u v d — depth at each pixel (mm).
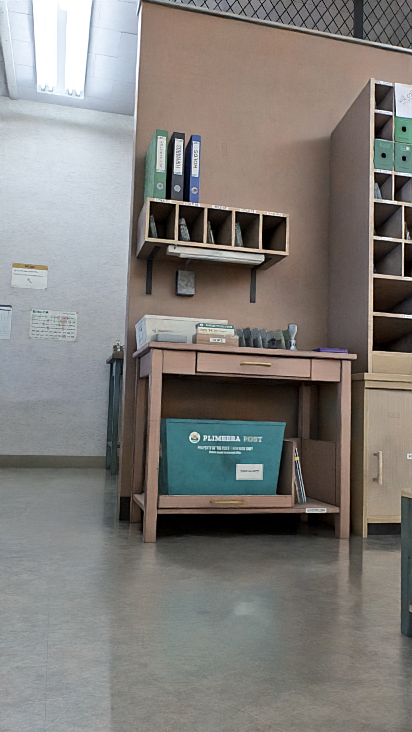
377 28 3900
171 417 2626
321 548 2106
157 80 2726
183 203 2424
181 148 2448
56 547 1988
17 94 4856
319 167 2893
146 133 2695
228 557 1926
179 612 1373
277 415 2746
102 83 4657
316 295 2838
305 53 2921
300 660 1122
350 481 2450
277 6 3722
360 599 1519
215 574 1714
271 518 2697
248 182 2797
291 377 2288
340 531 2280
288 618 1356
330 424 2654
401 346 2740
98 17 3881
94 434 4873
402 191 2623
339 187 2774
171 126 2726
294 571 1776
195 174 2454
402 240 2516
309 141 2890
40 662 1076
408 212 2588
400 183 2599
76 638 1195
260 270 2779
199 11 2794
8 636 1194
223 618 1342
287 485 2301
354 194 2626
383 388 2407
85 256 4963
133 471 2487
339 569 1818
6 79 4645
